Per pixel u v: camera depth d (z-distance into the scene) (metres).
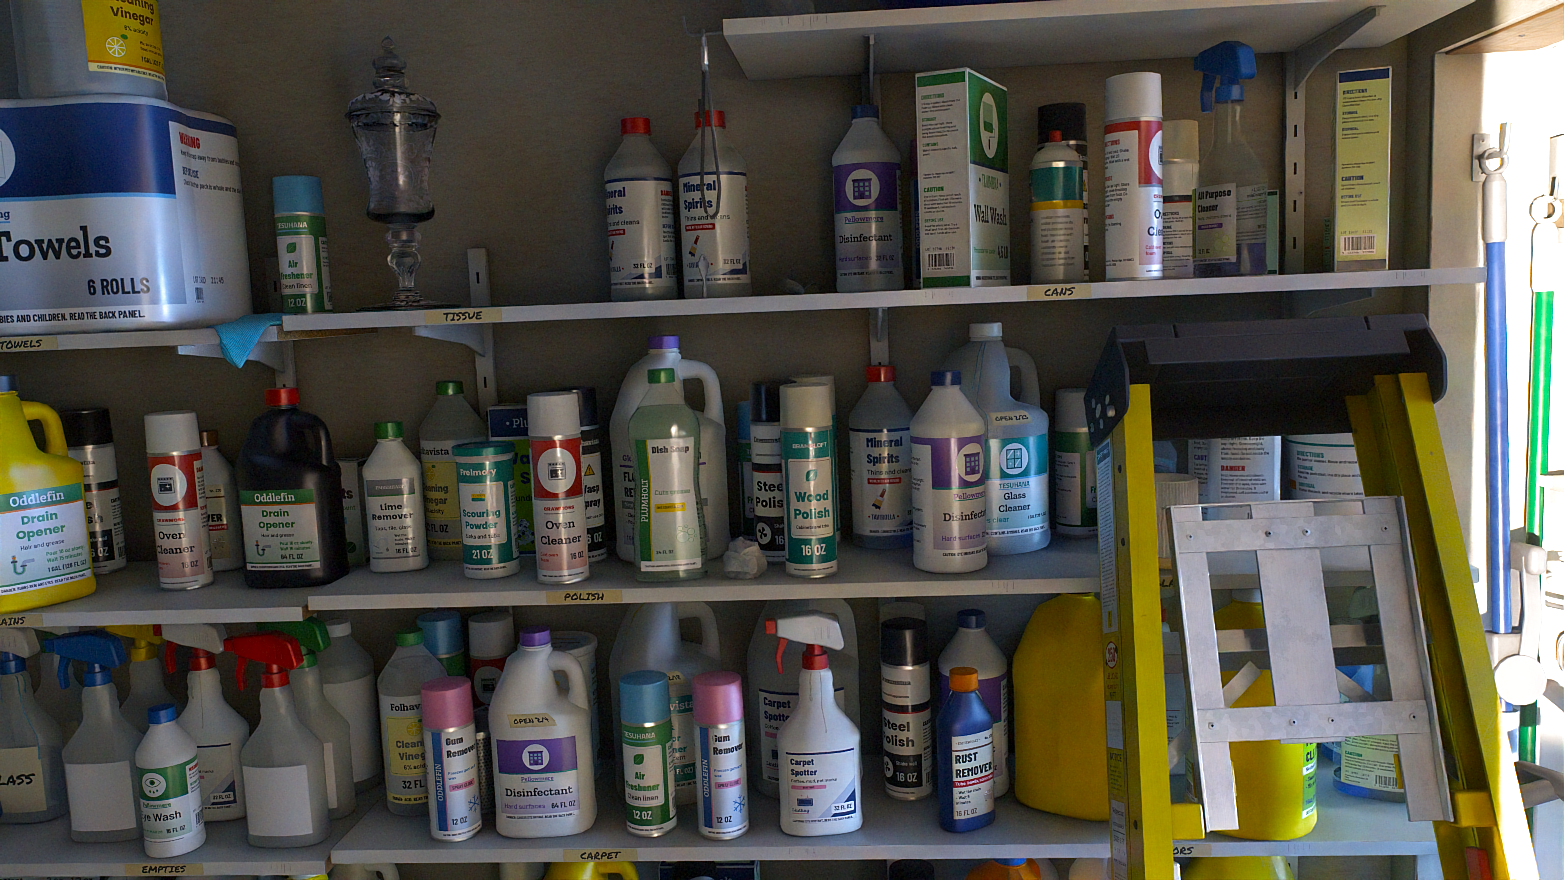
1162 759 1.204
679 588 1.433
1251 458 1.509
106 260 1.433
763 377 1.702
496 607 1.755
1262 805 1.417
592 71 1.667
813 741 1.470
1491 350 1.499
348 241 1.718
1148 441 1.274
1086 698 1.474
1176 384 1.374
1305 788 1.422
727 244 1.549
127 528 1.792
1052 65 1.626
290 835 1.537
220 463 1.676
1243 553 1.489
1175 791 1.575
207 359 1.752
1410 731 1.229
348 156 1.703
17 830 1.629
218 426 1.763
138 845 1.567
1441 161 1.533
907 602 1.685
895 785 1.584
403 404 1.741
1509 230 1.537
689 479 1.453
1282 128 1.616
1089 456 1.605
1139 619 1.234
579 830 1.517
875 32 1.369
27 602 1.494
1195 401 1.411
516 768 1.499
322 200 1.635
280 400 1.557
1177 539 1.272
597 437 1.576
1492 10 1.377
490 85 1.678
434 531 1.640
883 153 1.540
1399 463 1.313
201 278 1.541
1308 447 1.536
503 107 1.680
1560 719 1.682
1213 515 1.539
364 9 1.677
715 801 1.481
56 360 1.768
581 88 1.670
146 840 1.530
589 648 1.661
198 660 1.617
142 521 1.789
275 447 1.548
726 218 1.545
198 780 1.556
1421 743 1.230
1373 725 1.230
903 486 1.593
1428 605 1.280
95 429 1.684
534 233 1.699
